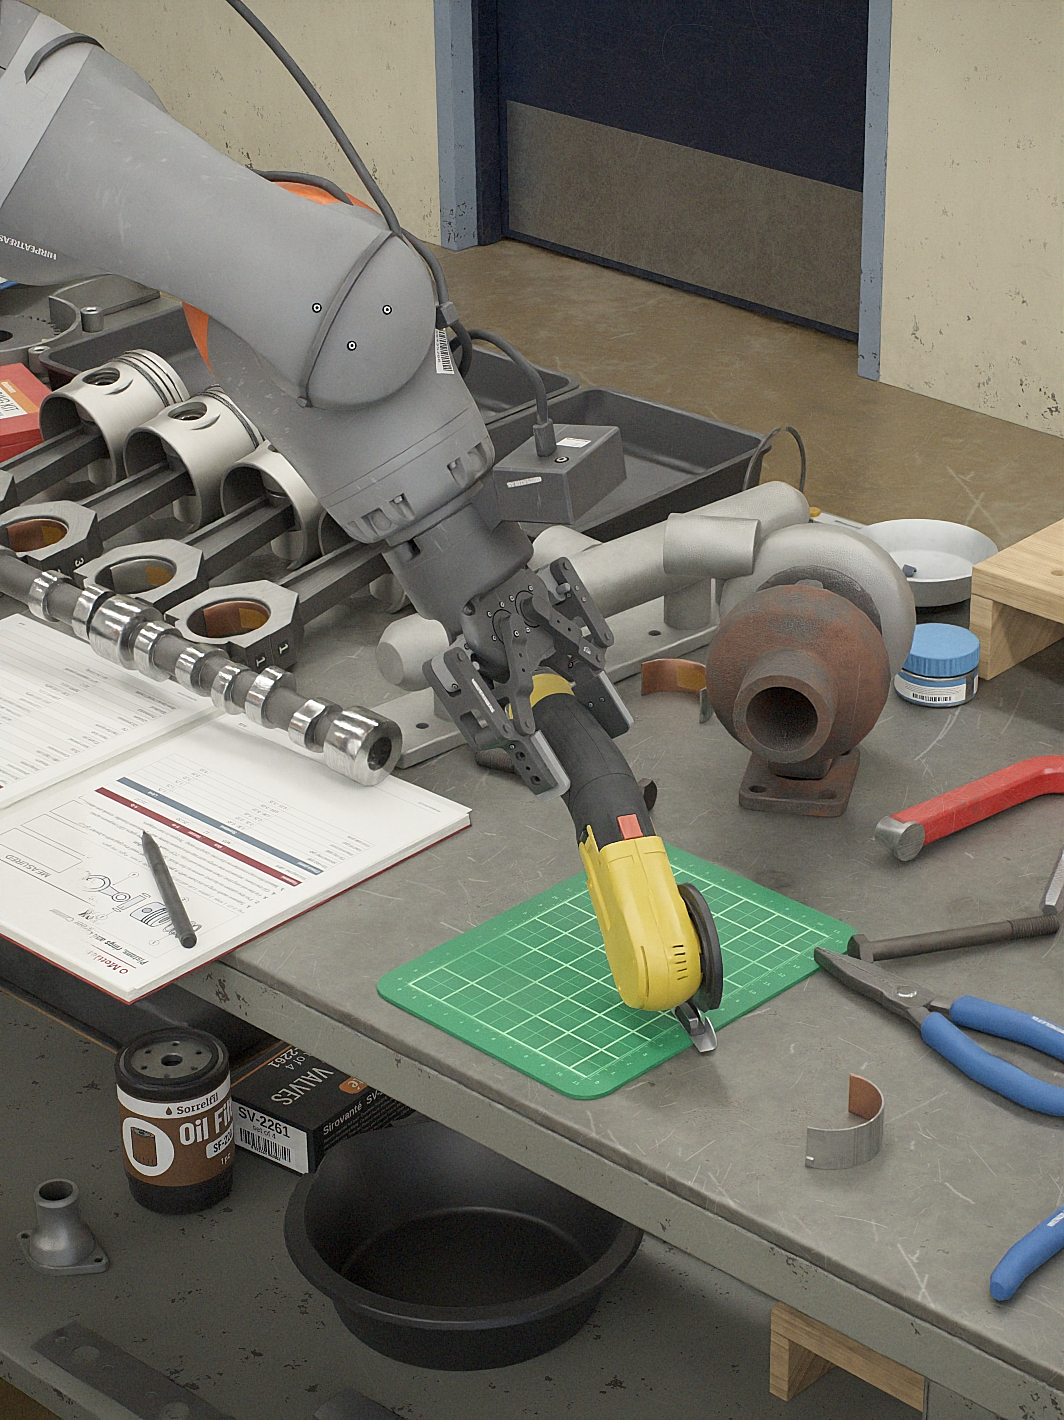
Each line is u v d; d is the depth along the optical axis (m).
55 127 1.660
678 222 5.333
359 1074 1.799
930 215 4.814
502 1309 2.382
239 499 2.359
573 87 5.406
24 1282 2.553
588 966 1.819
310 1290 2.537
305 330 1.666
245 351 1.700
